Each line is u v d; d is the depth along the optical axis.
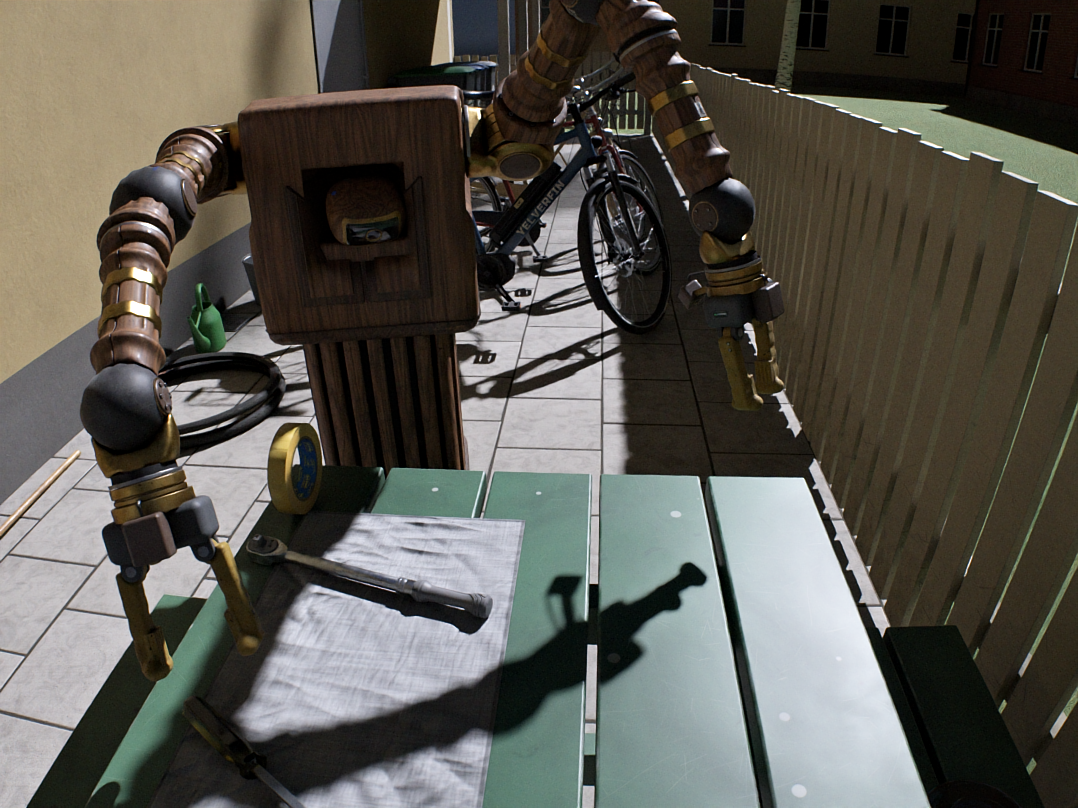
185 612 1.112
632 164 3.930
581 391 2.735
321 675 0.655
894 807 0.516
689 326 3.303
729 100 3.723
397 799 0.540
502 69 5.878
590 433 2.459
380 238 0.965
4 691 1.412
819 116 2.147
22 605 1.672
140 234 0.615
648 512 0.883
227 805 0.525
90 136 2.447
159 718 0.599
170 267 3.097
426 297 1.037
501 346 3.124
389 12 6.201
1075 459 0.920
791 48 10.628
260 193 0.936
